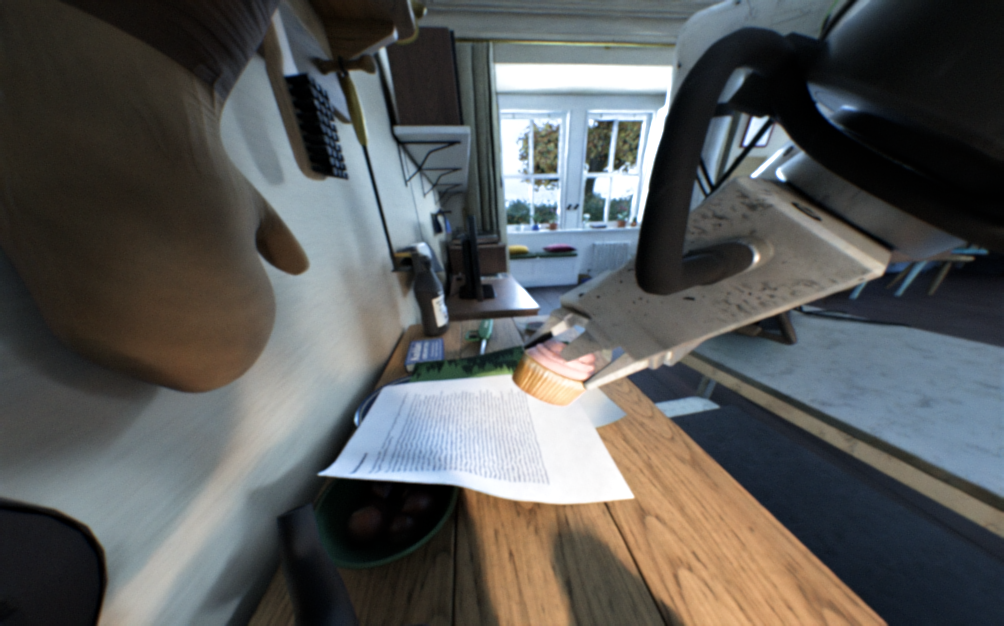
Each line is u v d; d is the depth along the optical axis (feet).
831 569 1.535
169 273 0.402
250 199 0.517
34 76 0.300
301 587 0.435
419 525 0.743
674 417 2.737
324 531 0.699
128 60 0.336
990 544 2.208
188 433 0.594
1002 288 8.922
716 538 0.747
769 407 1.309
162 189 0.372
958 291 8.773
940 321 6.530
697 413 2.781
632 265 0.314
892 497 2.593
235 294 0.484
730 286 0.254
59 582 0.268
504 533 0.778
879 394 1.200
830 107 0.307
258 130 0.924
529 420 1.189
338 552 0.655
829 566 1.549
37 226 0.340
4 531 0.231
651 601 0.630
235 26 0.388
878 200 0.232
